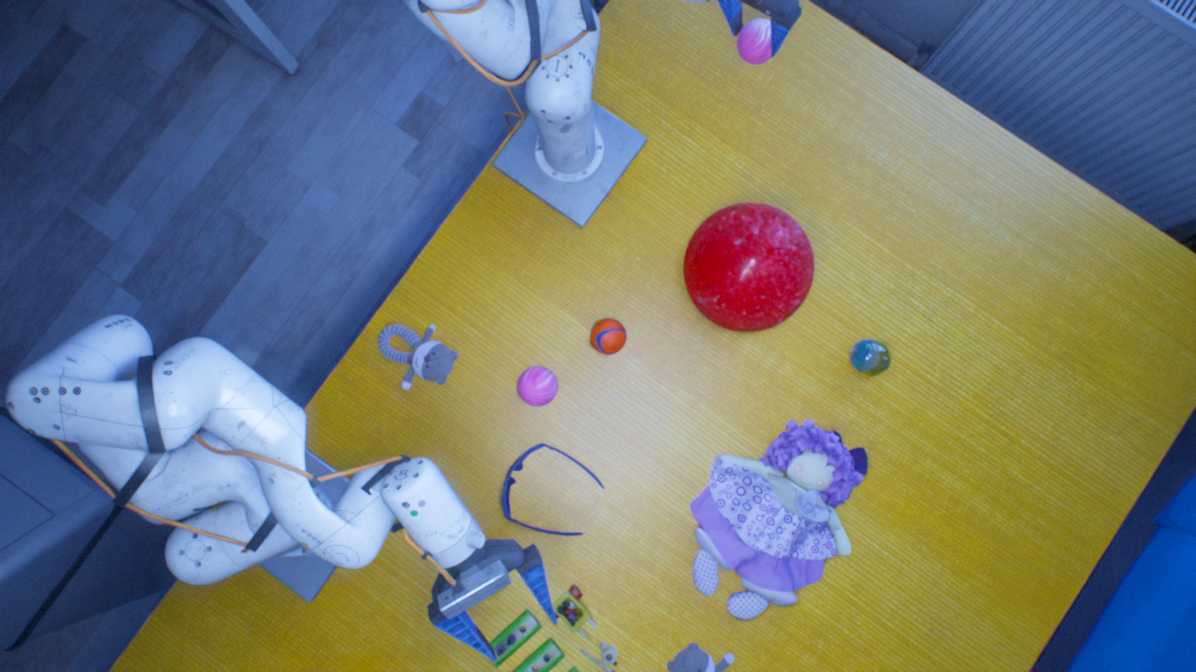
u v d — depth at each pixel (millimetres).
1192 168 1759
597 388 1300
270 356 2146
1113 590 1917
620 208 1333
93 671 2058
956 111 1349
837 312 1313
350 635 1259
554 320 1313
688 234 1328
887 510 1277
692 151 1344
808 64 1360
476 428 1294
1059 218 1328
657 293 1317
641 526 1276
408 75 2231
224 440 844
